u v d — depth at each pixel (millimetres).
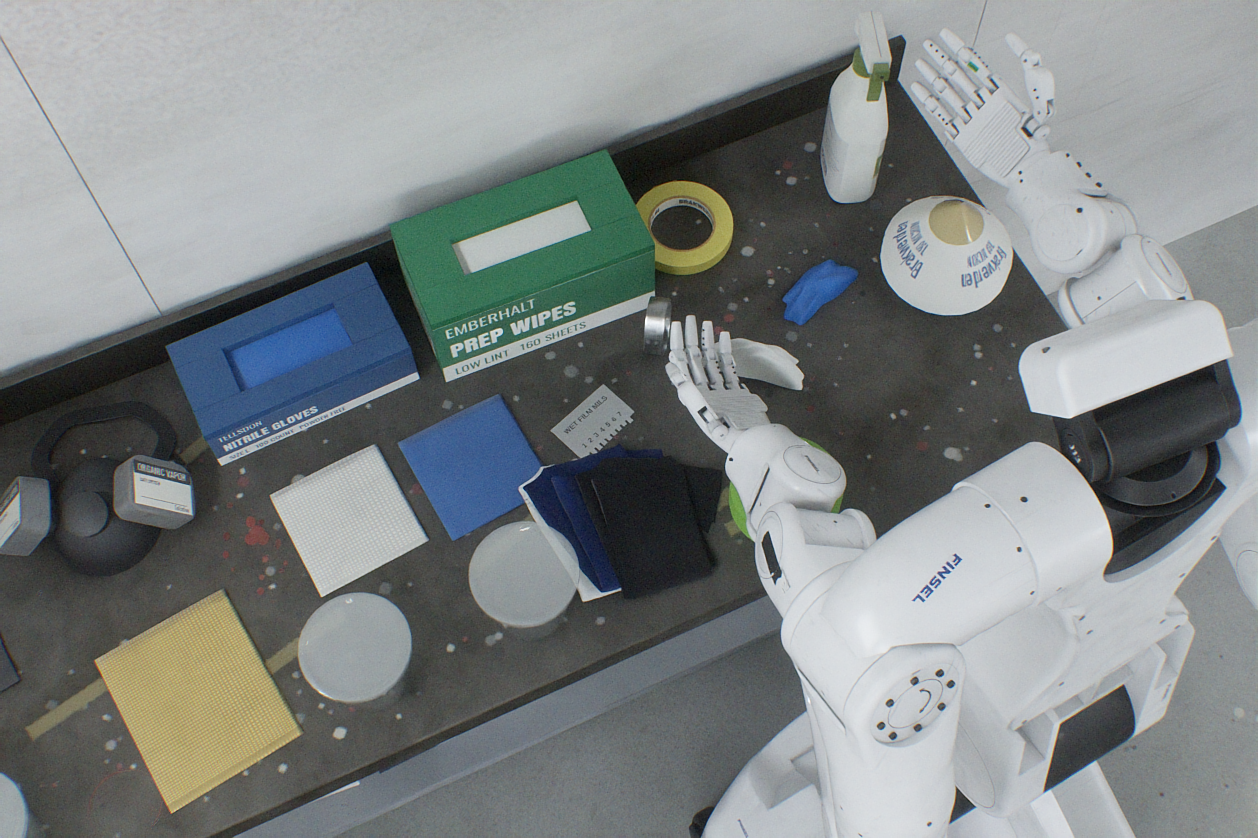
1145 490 1042
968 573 1004
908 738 1053
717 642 2301
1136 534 1089
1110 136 2362
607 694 2265
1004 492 1026
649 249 1643
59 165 1424
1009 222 2465
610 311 1724
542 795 2396
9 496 1569
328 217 1669
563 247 1637
